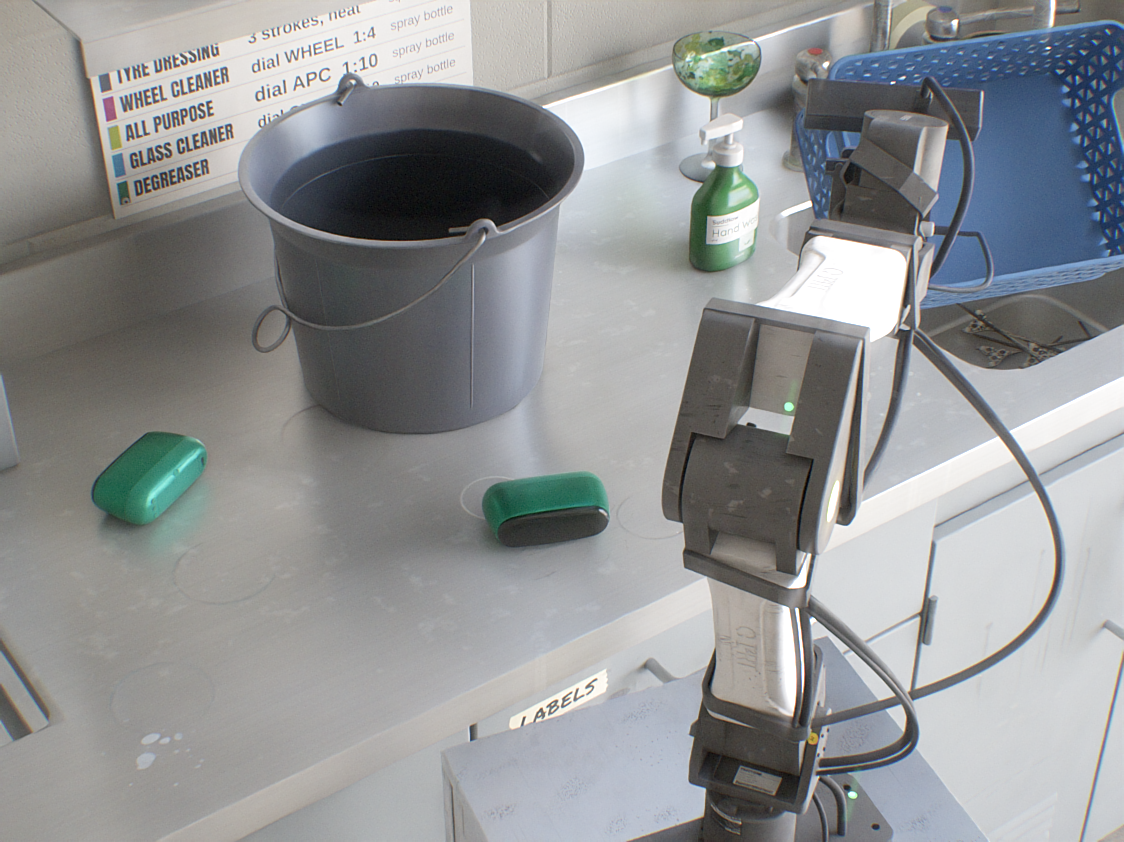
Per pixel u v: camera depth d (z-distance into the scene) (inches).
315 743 56.18
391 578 62.31
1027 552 75.18
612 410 70.07
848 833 51.83
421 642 59.77
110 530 64.40
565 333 74.34
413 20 76.52
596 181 84.48
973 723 79.53
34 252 71.85
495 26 79.49
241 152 74.76
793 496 40.26
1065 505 75.13
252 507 65.40
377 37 75.89
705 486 40.87
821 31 89.89
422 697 57.76
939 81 63.52
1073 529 76.46
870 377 71.79
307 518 64.90
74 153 70.79
